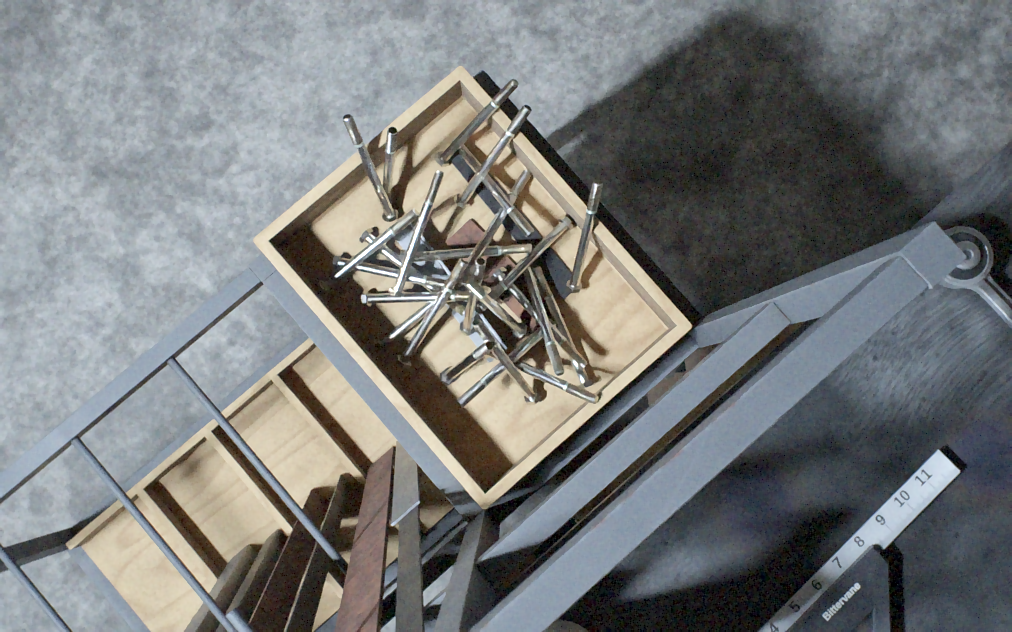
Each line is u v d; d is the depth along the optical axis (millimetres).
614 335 1233
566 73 1911
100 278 1869
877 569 927
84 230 1877
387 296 1213
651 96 1908
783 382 563
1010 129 1907
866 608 924
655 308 1210
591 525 565
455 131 1255
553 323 1213
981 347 967
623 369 1214
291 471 1783
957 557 948
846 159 1900
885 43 1921
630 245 1256
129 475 1837
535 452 1157
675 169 1896
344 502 1632
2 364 1854
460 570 845
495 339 1149
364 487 1739
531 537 824
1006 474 956
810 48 1919
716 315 1110
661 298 1175
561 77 1910
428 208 1180
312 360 1801
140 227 1878
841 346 565
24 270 1870
